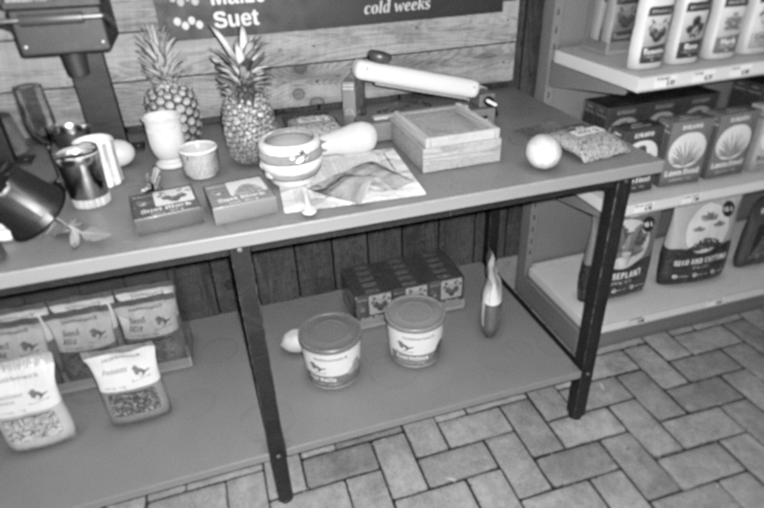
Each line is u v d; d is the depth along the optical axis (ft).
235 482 5.230
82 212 3.836
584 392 5.513
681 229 6.450
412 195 3.872
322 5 5.149
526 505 4.918
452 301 6.188
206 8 4.891
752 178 5.904
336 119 5.382
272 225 3.576
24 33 3.770
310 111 5.632
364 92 5.367
